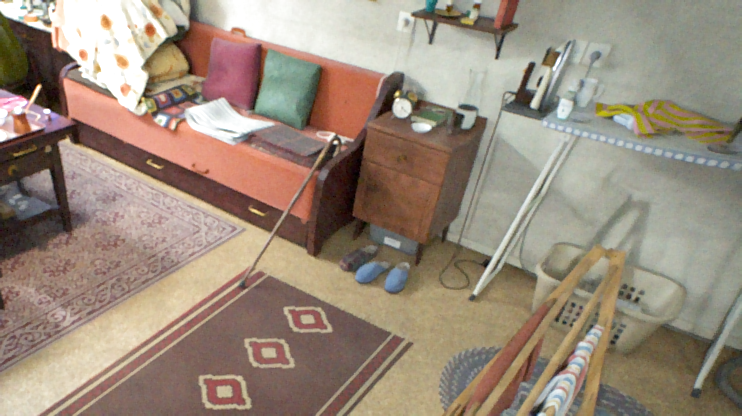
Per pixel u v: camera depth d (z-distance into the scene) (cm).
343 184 295.1
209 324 260.6
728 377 243.5
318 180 279.6
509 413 227.9
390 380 239.3
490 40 265.8
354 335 259.3
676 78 233.6
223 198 330.9
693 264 258.6
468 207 310.0
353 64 312.7
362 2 294.1
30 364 237.3
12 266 286.9
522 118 272.8
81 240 307.4
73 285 277.6
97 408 220.4
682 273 262.7
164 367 238.6
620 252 138.2
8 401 221.9
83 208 332.6
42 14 417.1
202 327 258.8
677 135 217.5
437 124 279.8
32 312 261.2
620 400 235.7
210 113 315.0
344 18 303.9
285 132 304.0
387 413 225.5
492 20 258.5
